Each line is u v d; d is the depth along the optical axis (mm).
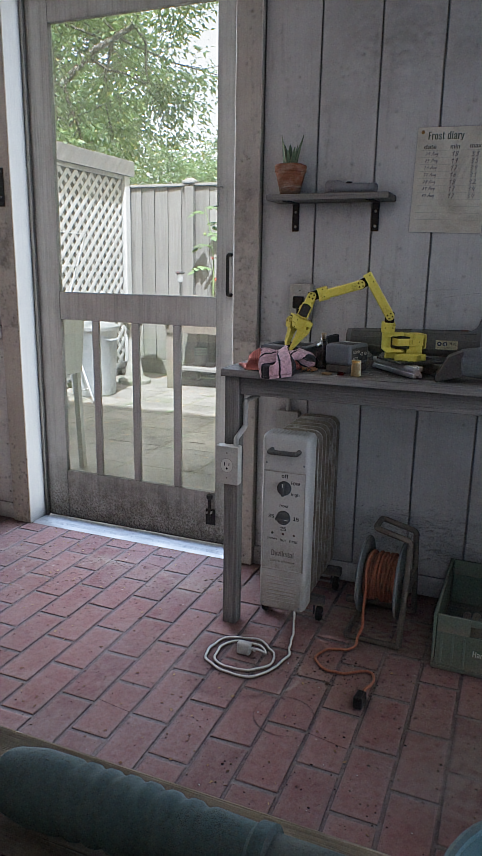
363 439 2284
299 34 2090
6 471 2923
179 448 2674
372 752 1568
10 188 2582
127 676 1839
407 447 2233
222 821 217
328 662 1915
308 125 2137
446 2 1921
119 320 2654
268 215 2247
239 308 2329
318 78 2096
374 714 1697
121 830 224
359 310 2198
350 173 2119
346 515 2366
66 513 2961
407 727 1655
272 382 1904
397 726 1654
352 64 2050
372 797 1432
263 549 2022
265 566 2032
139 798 228
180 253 6435
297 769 1508
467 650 1849
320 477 2063
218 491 2645
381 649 1986
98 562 2534
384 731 1635
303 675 1853
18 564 2506
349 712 1703
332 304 2228
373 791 1448
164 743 1584
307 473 1923
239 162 2221
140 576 2425
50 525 2876
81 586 2343
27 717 1666
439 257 2071
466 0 1902
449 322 2100
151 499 2775
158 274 6580
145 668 1876
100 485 2859
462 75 1944
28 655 1928
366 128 2073
